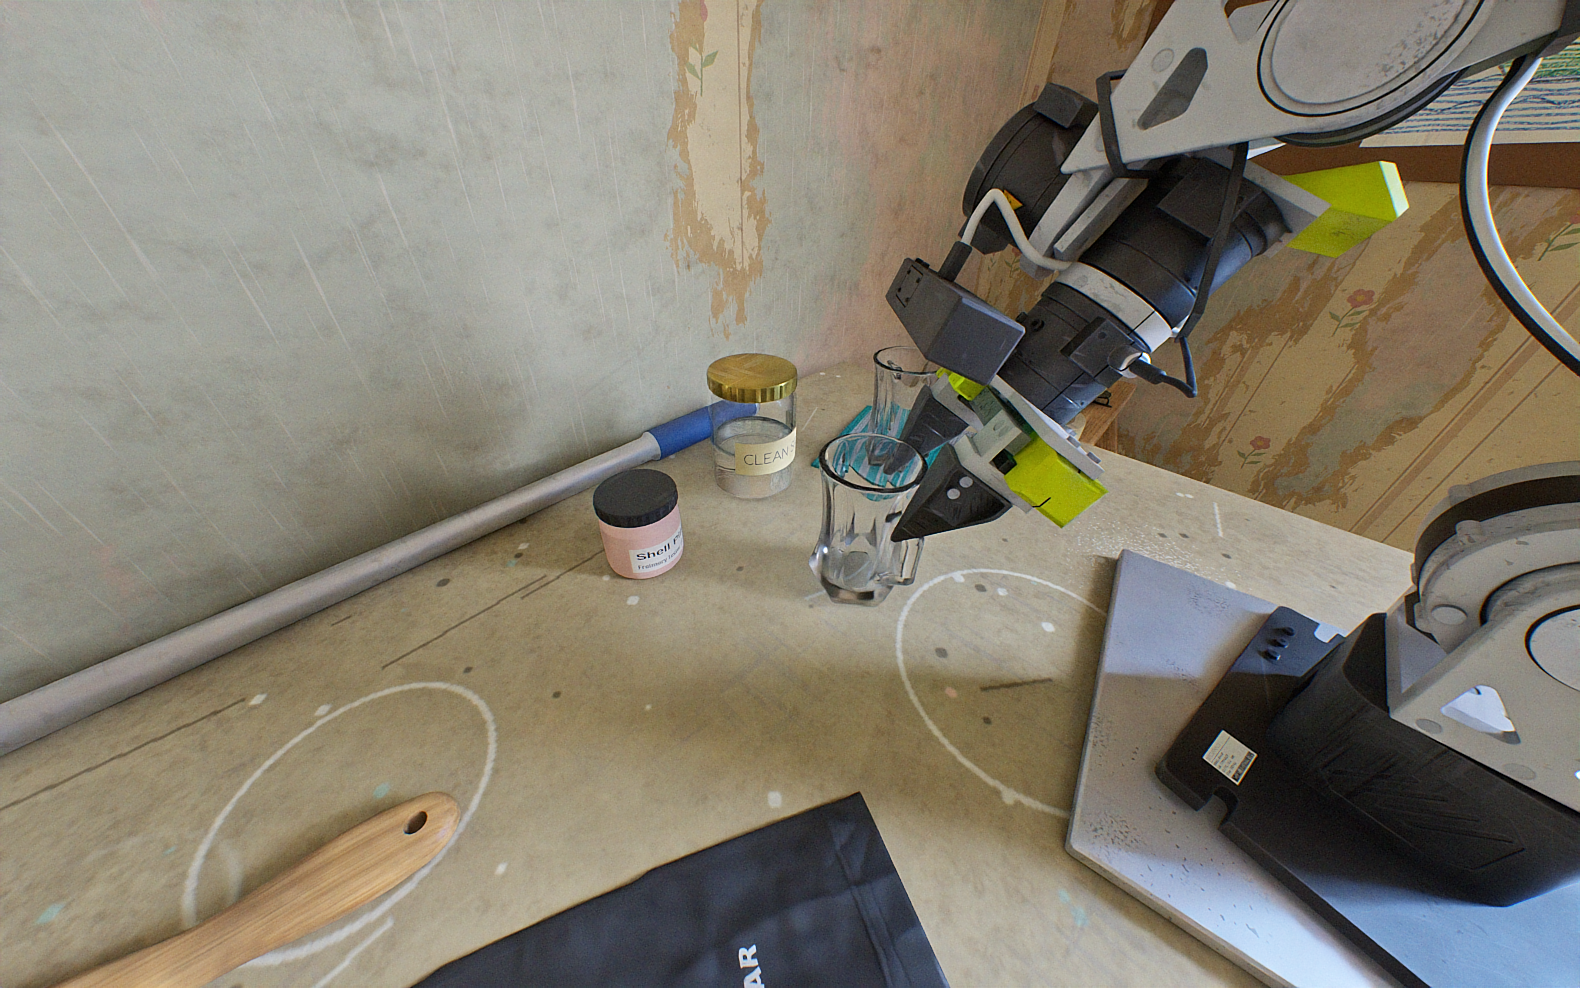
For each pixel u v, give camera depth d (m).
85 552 0.268
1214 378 0.899
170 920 0.189
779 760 0.245
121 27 0.215
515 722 0.257
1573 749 0.160
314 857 0.194
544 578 0.342
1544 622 0.154
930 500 0.224
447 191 0.321
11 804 0.220
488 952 0.183
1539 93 0.582
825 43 0.497
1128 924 0.196
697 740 0.252
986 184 0.236
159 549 0.289
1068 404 0.230
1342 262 0.741
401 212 0.309
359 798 0.226
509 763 0.240
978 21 0.672
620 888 0.199
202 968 0.169
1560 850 0.168
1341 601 0.345
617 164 0.394
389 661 0.285
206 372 0.275
